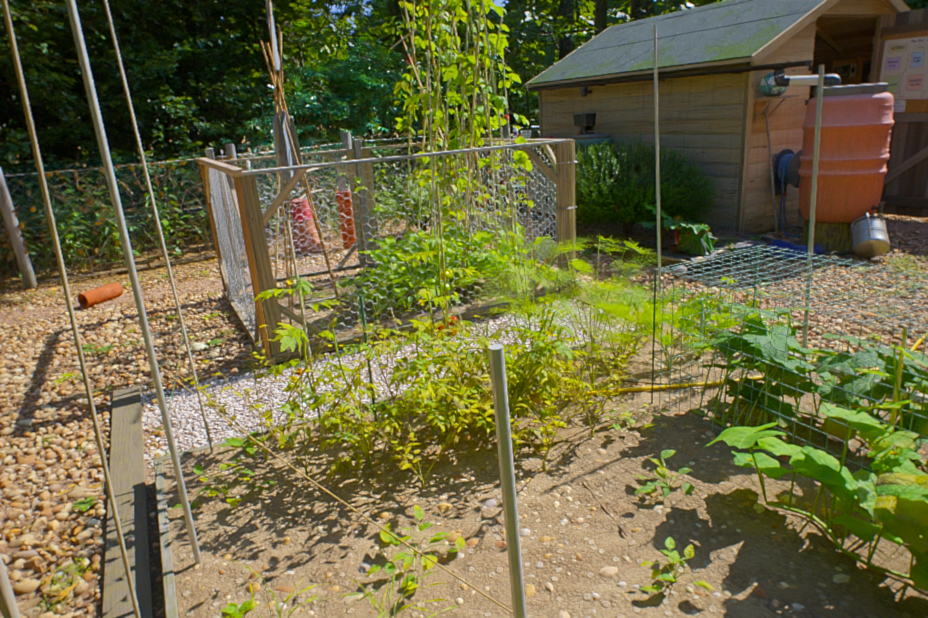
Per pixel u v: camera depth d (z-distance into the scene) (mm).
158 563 1867
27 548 1988
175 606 1572
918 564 1353
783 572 1551
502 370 657
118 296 4945
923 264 4317
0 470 2473
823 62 6896
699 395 2505
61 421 2867
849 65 6589
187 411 2841
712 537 1690
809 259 2274
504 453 684
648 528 1740
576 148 6389
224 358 3528
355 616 1500
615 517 1793
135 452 2499
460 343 2235
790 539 1655
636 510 1817
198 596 1611
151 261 5844
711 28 5957
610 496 1888
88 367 3486
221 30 8461
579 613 1471
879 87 4430
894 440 1509
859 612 1415
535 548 1689
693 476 1973
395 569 1652
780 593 1483
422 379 1872
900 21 5488
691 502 1836
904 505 1352
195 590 1626
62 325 4299
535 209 7292
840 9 5349
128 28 8077
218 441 2556
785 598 1472
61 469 2430
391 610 1515
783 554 1609
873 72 5774
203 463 2243
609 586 1546
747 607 1452
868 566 1536
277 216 3525
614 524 1762
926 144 5505
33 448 2613
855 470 1945
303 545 1780
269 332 3280
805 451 1670
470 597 1537
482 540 1736
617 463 2059
